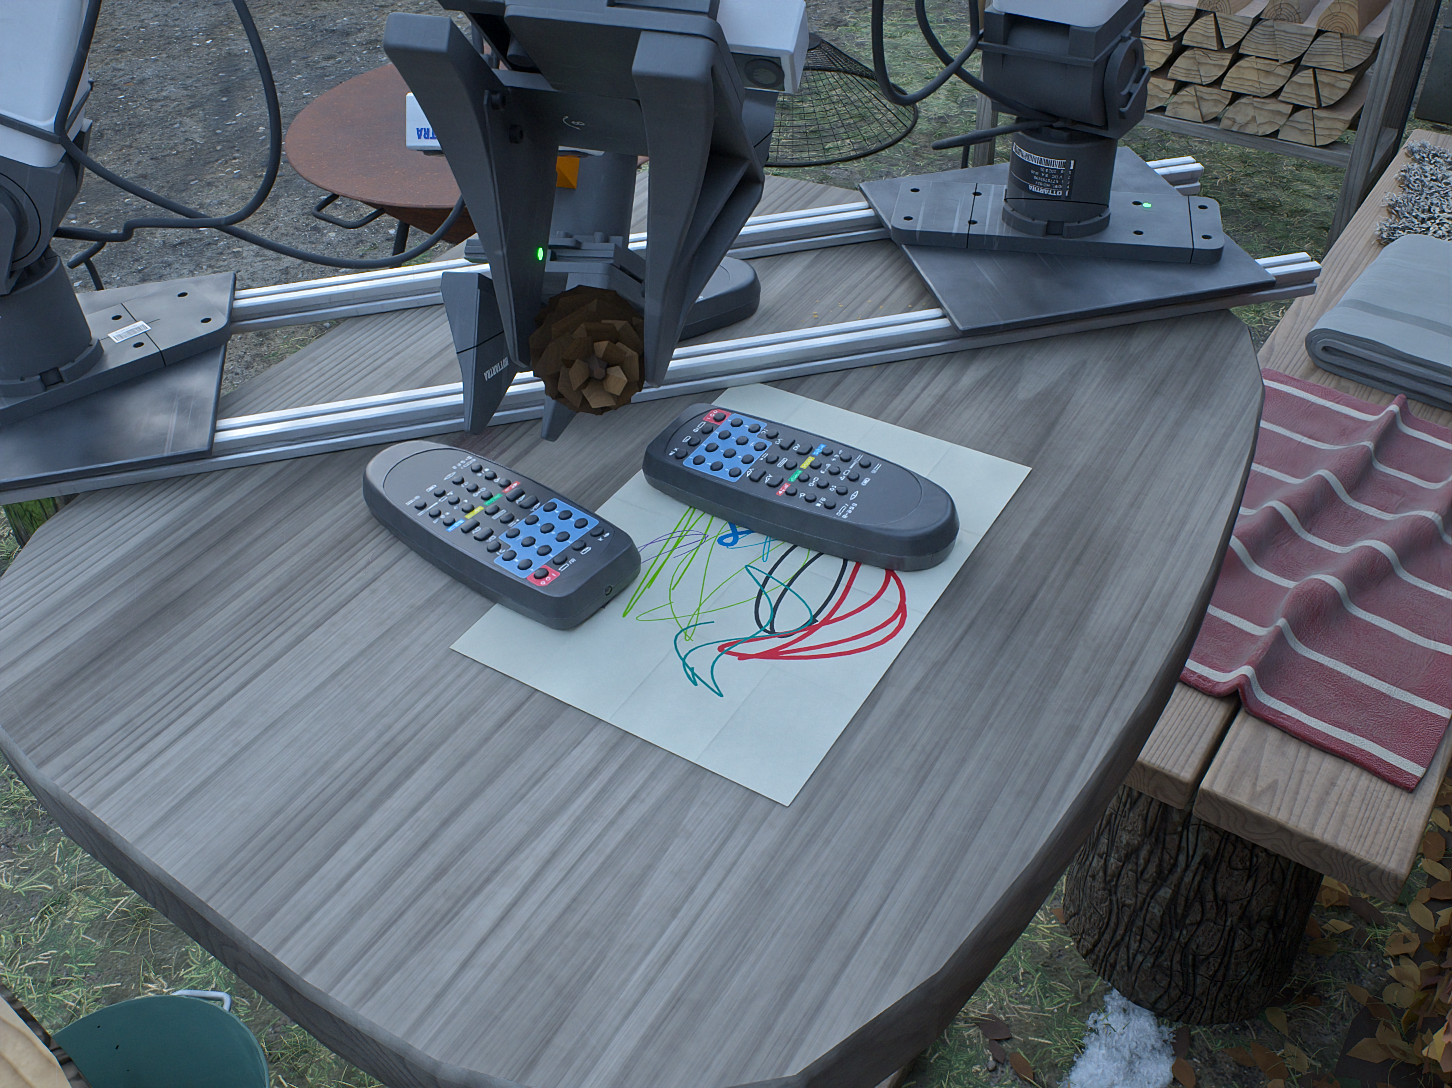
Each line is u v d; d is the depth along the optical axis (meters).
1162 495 0.654
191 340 0.740
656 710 0.556
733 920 0.477
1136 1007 1.506
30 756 0.553
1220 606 1.356
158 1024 1.296
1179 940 1.419
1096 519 0.642
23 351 0.690
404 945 0.475
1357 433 1.571
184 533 0.664
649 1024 0.447
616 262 0.619
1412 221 1.963
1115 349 0.758
